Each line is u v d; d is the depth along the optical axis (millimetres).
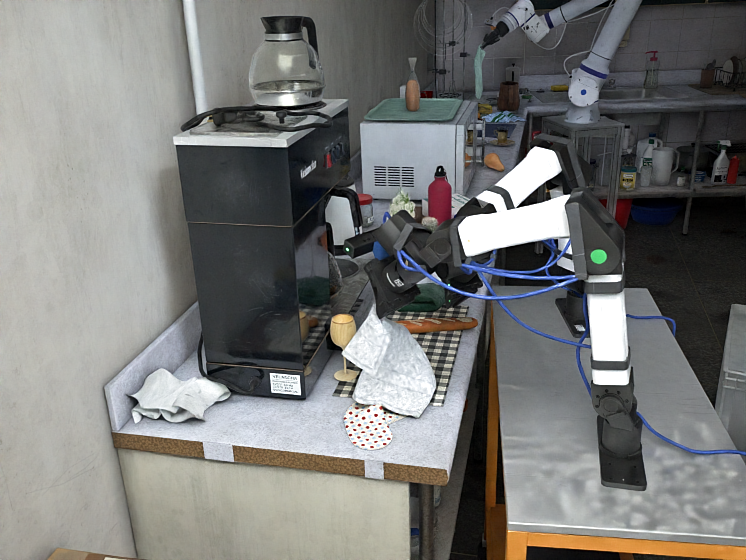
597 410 1241
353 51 3041
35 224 1203
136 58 1464
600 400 1232
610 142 5406
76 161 1297
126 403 1467
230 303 1469
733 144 5379
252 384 1513
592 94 3965
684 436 1331
